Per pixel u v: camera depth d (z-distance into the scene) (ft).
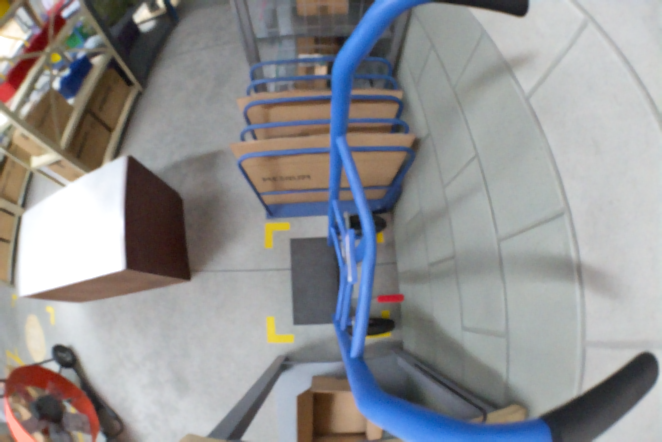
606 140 0.599
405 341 3.667
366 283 1.108
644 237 0.439
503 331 1.403
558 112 0.859
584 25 0.491
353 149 2.416
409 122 3.119
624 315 0.502
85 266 2.388
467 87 1.675
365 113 3.146
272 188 3.694
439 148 2.360
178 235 4.002
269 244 4.250
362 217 1.199
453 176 2.137
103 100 4.089
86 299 3.572
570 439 0.173
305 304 3.967
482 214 1.718
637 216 0.476
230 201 4.466
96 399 3.156
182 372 3.611
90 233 2.510
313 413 3.025
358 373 0.789
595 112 0.624
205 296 4.002
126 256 2.483
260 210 4.416
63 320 3.704
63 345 3.344
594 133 0.660
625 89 0.418
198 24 6.228
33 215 2.593
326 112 3.099
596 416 0.173
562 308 0.902
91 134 3.939
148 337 3.758
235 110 5.044
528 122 1.106
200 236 4.289
